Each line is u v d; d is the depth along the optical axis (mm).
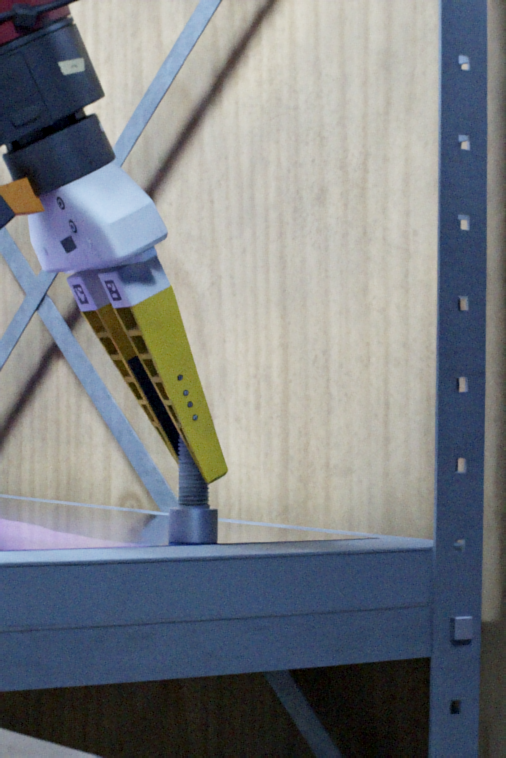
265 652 1012
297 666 1025
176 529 1072
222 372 1407
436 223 1195
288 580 1022
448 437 1086
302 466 1316
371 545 1082
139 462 1454
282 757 1328
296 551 1028
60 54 1001
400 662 1216
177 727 1452
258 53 1375
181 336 1044
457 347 1090
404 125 1225
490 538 1143
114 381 1548
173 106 1477
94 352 1579
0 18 979
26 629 927
